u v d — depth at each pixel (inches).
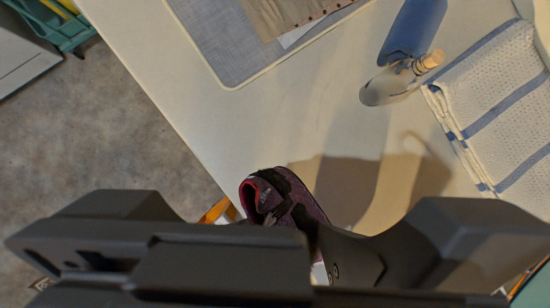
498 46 9.63
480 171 10.50
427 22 8.10
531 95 10.30
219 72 9.31
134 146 42.19
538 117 10.44
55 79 39.94
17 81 36.95
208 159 9.58
